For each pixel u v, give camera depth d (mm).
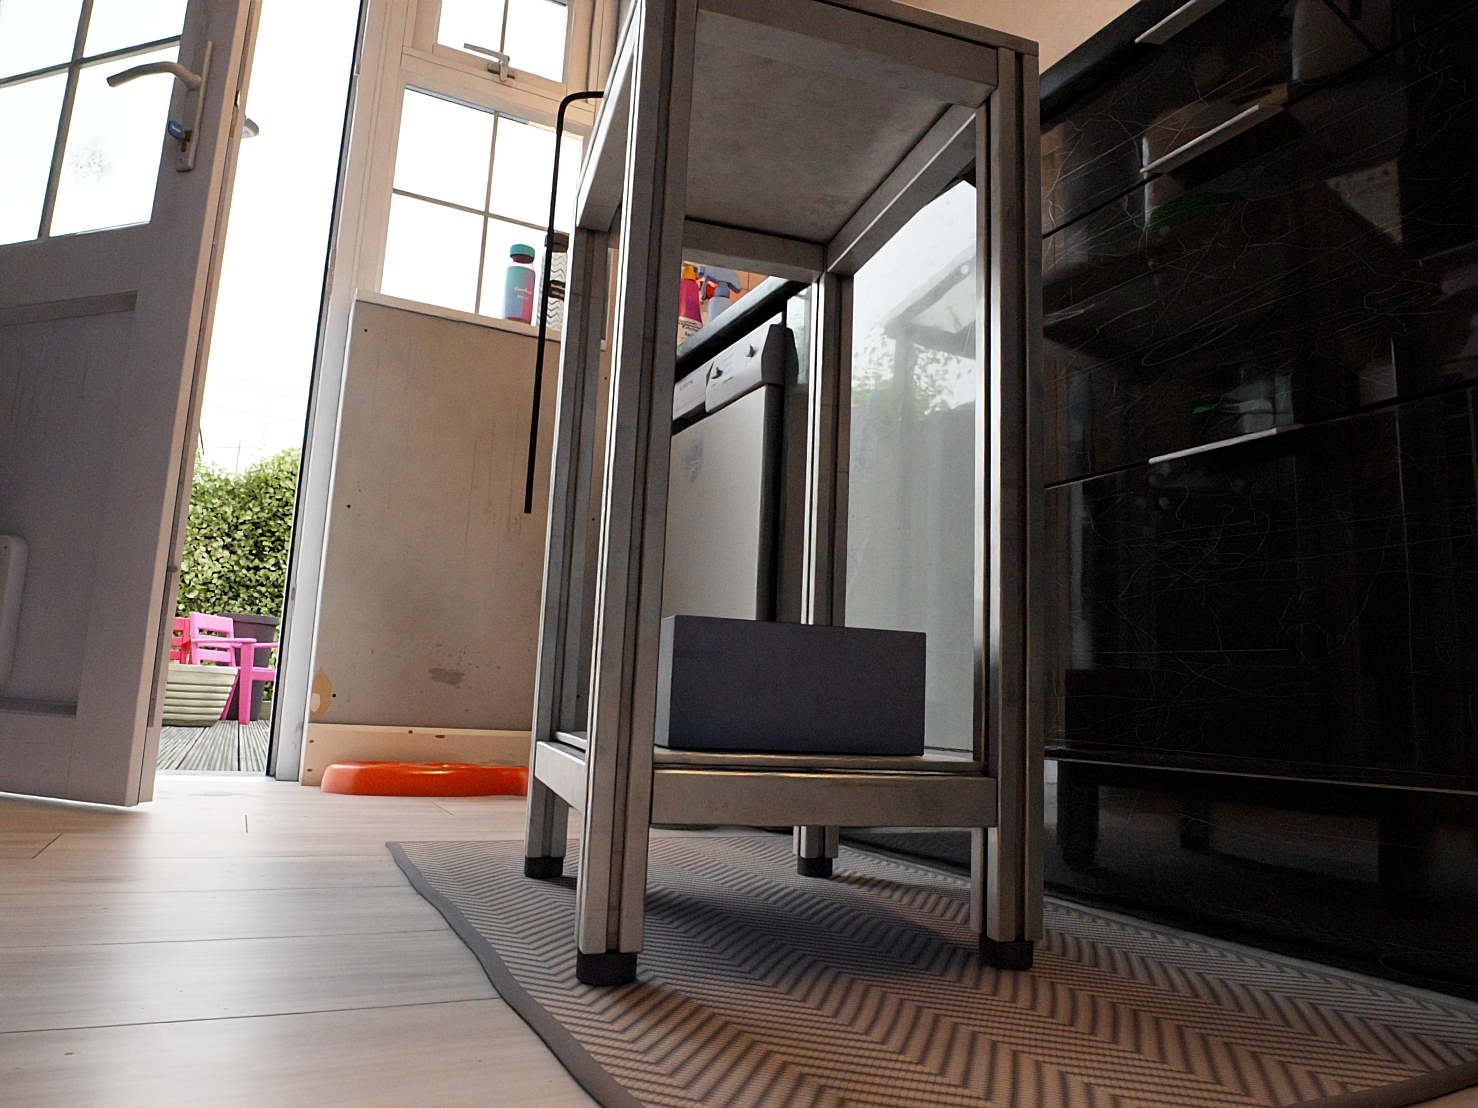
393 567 1988
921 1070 500
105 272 1494
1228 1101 470
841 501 1146
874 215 1051
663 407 686
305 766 1857
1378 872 749
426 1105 442
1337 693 736
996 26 2136
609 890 633
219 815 1375
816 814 682
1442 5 713
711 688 740
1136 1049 545
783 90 893
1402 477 710
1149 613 903
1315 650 756
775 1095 461
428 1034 537
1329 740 738
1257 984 692
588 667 2152
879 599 1282
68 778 1355
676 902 909
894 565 1261
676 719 729
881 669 783
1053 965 727
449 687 2012
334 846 1164
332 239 2148
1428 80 718
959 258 1208
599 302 1091
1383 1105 475
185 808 1428
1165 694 877
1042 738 740
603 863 633
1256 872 841
